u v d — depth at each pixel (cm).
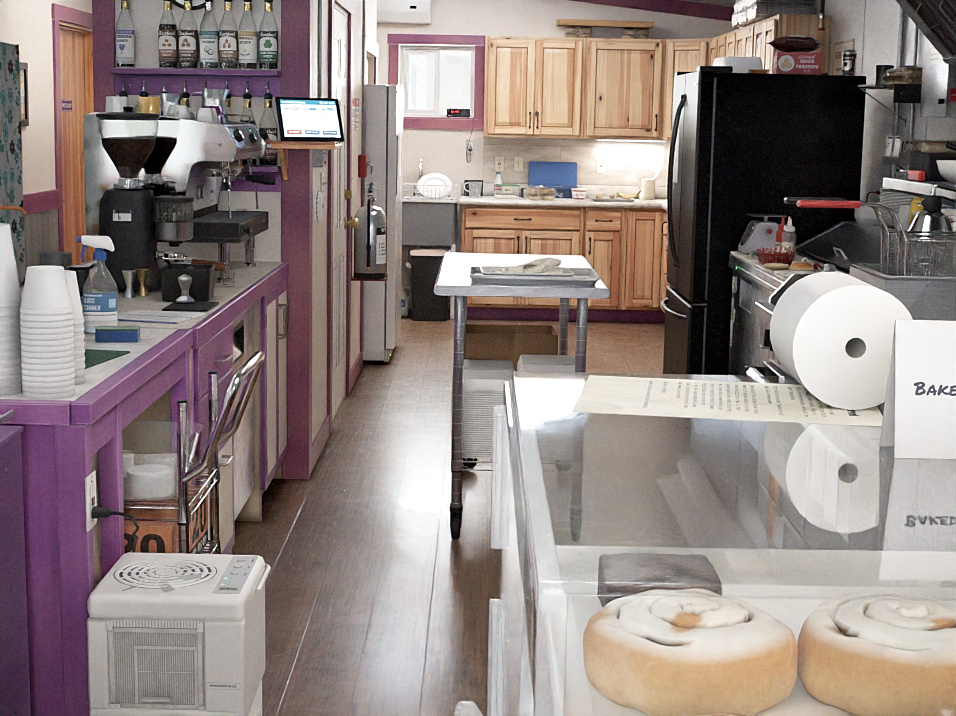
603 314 1131.1
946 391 74.8
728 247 706.5
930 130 655.4
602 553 99.6
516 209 1109.5
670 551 99.6
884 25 733.4
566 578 97.4
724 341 713.7
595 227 1111.1
